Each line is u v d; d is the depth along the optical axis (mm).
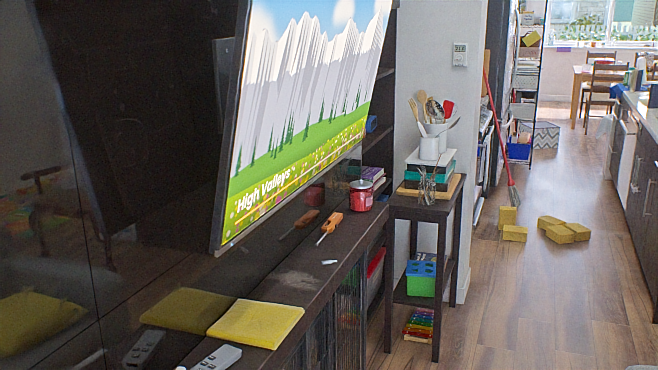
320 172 1512
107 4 909
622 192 4620
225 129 964
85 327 933
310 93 1256
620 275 3684
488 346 2955
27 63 779
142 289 1064
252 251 1480
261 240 1524
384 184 3133
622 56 9259
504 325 3142
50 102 822
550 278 3657
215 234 1037
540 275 3698
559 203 4973
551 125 6912
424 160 2774
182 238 1172
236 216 1076
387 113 3143
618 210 4794
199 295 1256
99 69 907
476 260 3919
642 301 3369
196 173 1197
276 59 1035
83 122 886
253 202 1135
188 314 1221
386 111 3141
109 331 989
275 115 1108
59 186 853
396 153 3233
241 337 1261
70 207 878
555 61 9619
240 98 948
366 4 1449
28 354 829
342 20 1312
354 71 1527
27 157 794
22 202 794
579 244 4150
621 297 3416
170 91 1086
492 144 4998
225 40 1231
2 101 749
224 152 978
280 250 1649
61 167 853
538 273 3725
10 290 789
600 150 6650
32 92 791
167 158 1098
